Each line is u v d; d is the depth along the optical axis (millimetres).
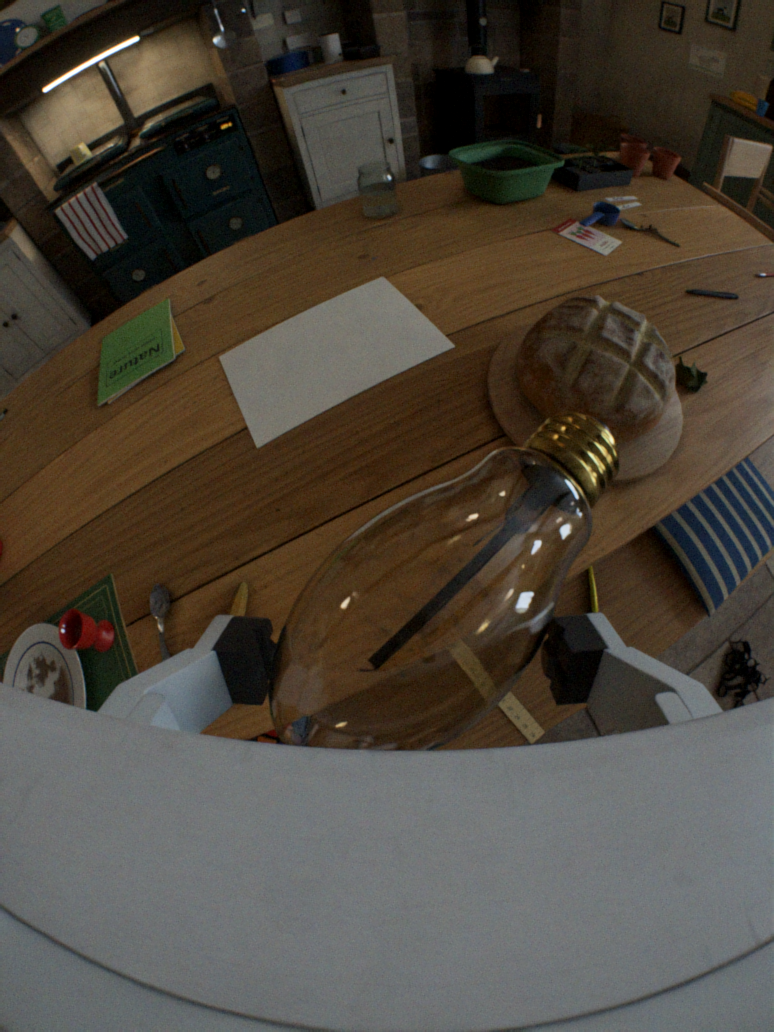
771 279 529
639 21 1091
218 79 1265
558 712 596
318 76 1168
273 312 592
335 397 503
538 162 630
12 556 494
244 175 1451
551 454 96
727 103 935
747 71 832
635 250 571
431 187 713
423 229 640
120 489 502
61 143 1127
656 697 64
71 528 492
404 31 1131
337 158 1648
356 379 510
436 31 1333
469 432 461
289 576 424
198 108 1105
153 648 411
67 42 543
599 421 102
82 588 453
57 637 409
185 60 1082
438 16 1232
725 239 583
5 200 1020
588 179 641
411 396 491
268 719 371
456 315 537
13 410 642
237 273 660
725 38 742
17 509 529
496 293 548
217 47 947
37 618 446
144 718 63
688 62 1115
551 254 577
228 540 449
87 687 396
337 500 450
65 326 1691
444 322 534
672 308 508
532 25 1277
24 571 479
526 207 648
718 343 474
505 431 447
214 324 605
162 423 535
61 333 1708
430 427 470
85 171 1064
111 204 1241
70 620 383
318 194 1800
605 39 1424
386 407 489
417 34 1337
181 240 1626
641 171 719
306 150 1538
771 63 646
